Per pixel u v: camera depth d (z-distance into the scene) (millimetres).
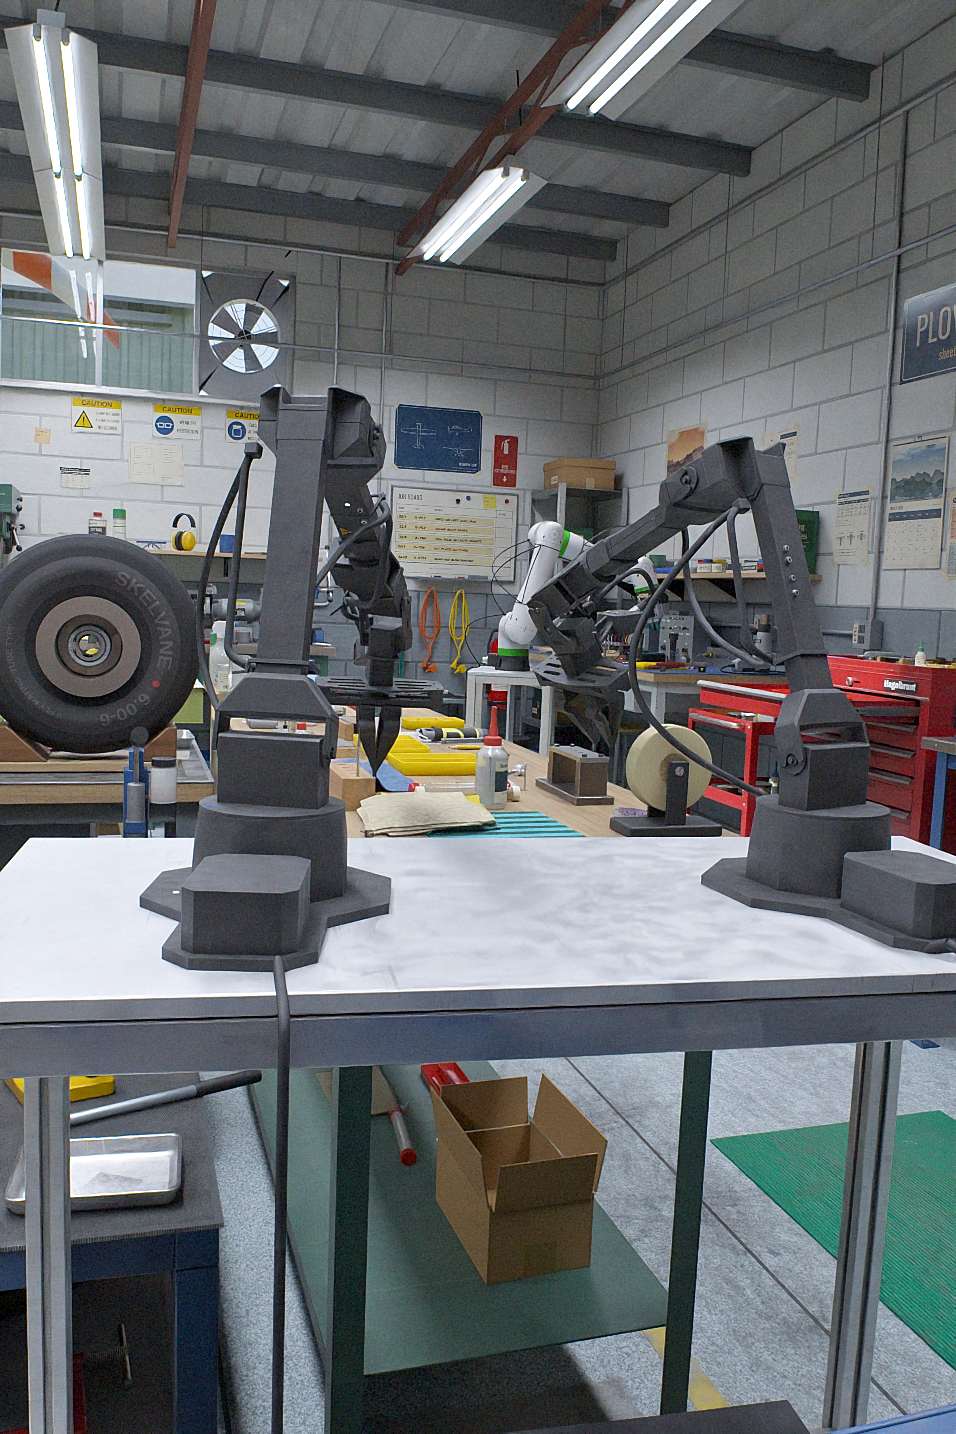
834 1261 2055
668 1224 2164
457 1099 1809
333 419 1001
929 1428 374
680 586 5589
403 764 1848
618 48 3345
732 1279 1989
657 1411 1648
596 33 3864
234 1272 1949
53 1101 1159
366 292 6144
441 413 6338
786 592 1084
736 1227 2161
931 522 3871
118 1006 727
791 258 4707
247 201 5763
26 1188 1162
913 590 3967
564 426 6564
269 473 6093
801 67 4109
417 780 1811
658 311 5883
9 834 2211
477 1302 1539
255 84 4355
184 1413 1309
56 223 5162
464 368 6352
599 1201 2239
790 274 4715
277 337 6050
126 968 781
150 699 2242
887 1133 1364
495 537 6499
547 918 951
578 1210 1618
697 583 5465
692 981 808
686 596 5572
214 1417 1321
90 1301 1635
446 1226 1727
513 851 1200
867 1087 1358
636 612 1475
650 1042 808
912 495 3966
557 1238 1611
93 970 774
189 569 6020
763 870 1061
